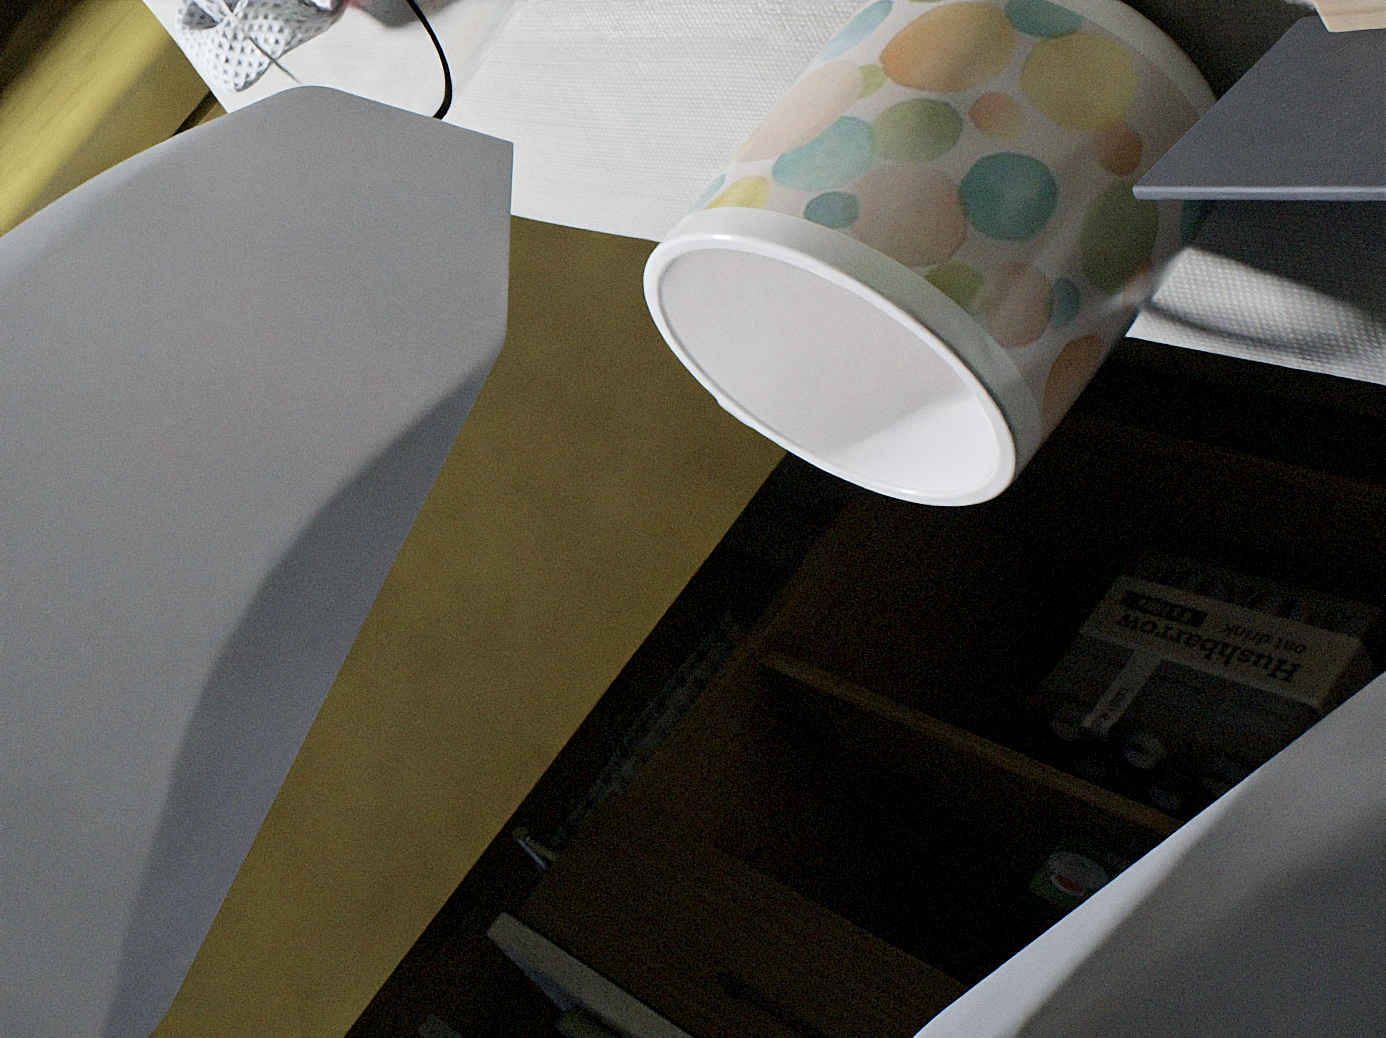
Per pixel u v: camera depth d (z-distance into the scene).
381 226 0.085
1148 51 0.336
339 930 1.210
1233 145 0.294
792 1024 1.421
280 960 1.178
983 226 0.329
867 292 0.329
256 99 0.689
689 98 0.482
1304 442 1.578
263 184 0.086
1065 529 1.835
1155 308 0.417
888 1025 1.412
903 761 1.692
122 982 0.099
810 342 0.409
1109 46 0.336
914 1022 1.401
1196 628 1.612
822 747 1.827
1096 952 0.101
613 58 0.492
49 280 0.073
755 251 0.344
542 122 0.549
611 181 0.547
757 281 0.407
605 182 0.550
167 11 0.678
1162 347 1.679
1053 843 1.595
